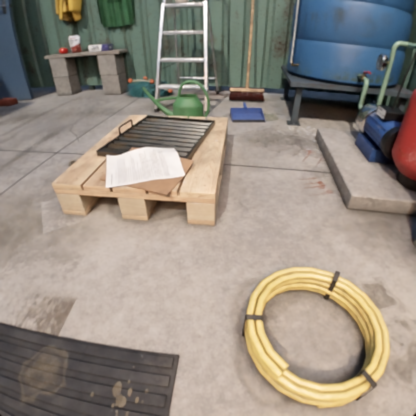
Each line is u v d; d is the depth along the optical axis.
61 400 0.460
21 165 1.332
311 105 2.230
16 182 1.184
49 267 0.763
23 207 1.017
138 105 2.237
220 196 1.074
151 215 0.972
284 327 0.611
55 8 2.360
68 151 1.463
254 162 1.325
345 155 1.237
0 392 0.450
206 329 0.611
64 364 0.522
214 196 0.844
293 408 0.464
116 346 0.573
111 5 2.261
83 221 0.945
